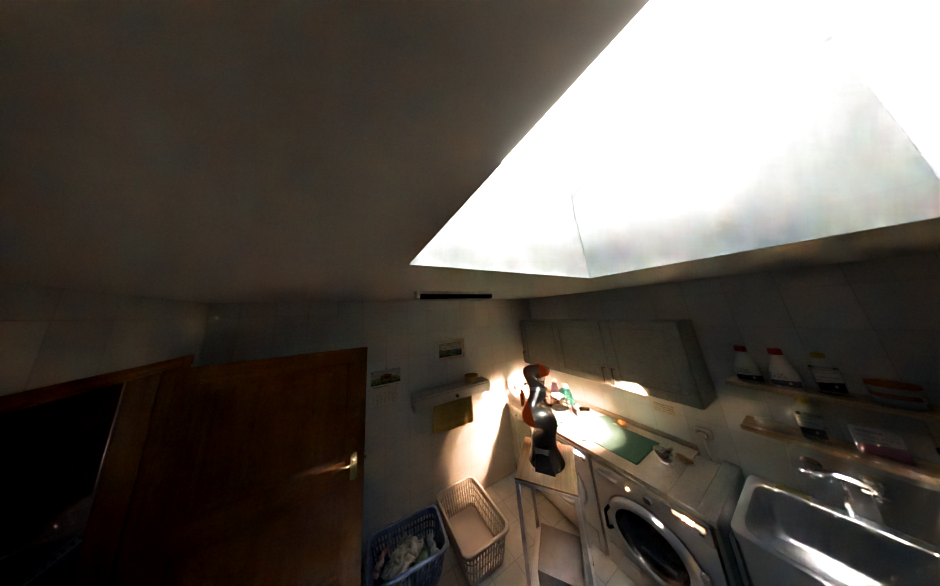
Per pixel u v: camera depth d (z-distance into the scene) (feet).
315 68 0.409
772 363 3.614
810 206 1.855
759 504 3.578
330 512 4.145
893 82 1.427
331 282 2.767
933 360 2.777
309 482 4.095
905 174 1.533
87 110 0.465
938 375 2.750
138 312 3.050
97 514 3.041
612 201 3.336
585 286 5.078
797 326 3.647
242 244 1.292
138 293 2.855
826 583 2.426
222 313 4.566
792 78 1.956
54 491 6.677
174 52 0.375
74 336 2.373
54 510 6.454
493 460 6.815
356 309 5.899
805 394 3.217
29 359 2.055
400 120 0.527
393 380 5.897
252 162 0.639
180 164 0.633
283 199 0.840
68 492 6.816
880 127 1.613
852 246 2.209
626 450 4.727
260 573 3.546
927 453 2.788
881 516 3.017
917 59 1.196
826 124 1.804
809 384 3.531
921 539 2.800
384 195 0.848
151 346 3.261
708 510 3.293
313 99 0.466
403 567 4.206
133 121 0.495
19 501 6.316
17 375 1.986
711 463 4.238
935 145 1.347
